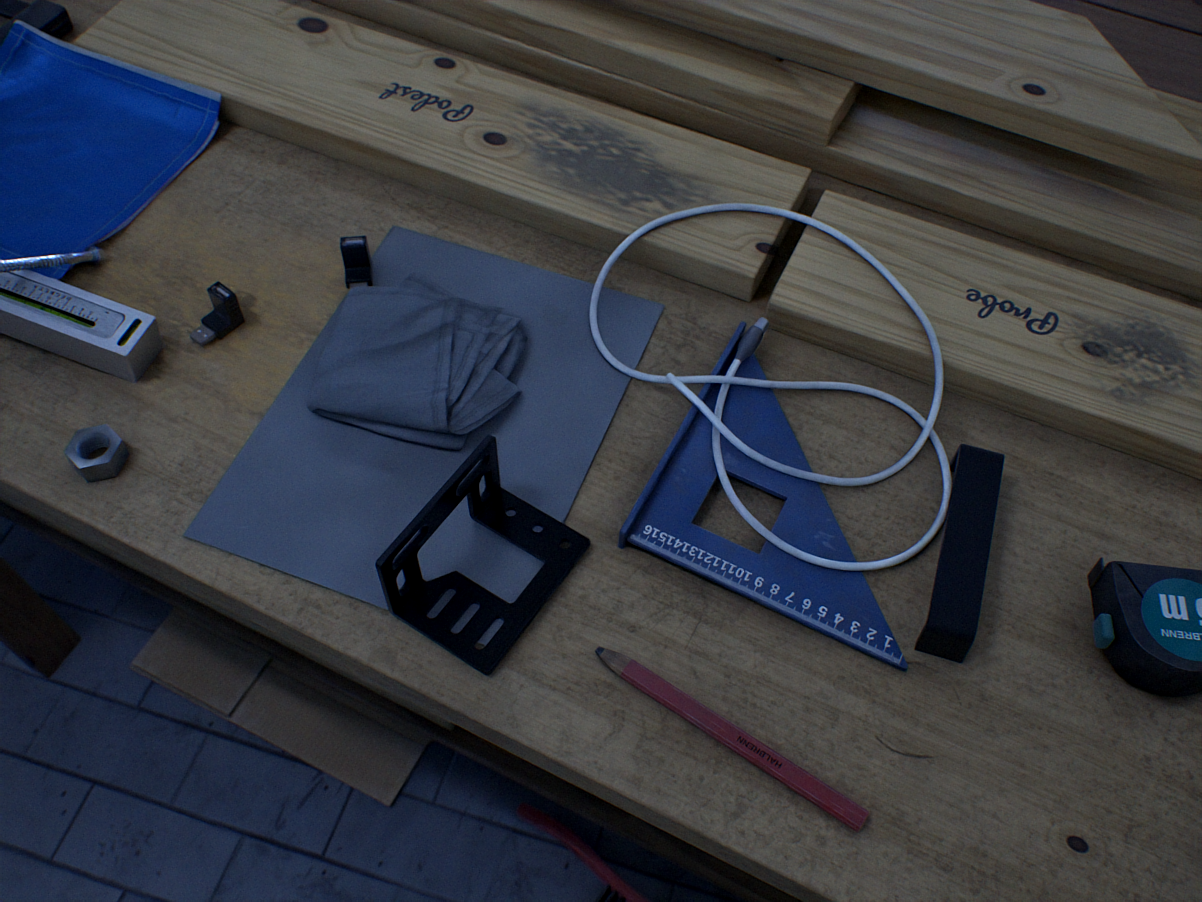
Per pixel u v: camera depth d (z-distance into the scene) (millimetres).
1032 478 743
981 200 850
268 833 1400
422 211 870
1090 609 691
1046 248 855
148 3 964
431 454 745
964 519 690
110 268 833
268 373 782
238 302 790
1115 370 759
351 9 998
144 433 753
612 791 630
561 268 840
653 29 911
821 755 639
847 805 617
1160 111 823
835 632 674
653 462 746
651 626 681
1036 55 856
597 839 1402
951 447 756
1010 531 721
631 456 749
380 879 1373
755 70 884
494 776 1443
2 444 747
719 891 1369
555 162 862
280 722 1469
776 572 693
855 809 616
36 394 770
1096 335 775
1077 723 651
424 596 683
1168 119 818
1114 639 655
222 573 697
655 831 1102
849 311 785
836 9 884
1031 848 612
